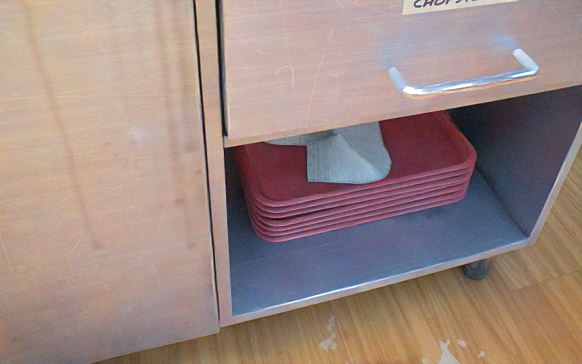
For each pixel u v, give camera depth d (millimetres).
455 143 864
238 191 872
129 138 460
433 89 477
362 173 793
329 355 785
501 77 495
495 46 525
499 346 800
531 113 772
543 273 908
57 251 511
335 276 748
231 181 889
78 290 551
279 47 452
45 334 576
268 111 488
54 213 483
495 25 509
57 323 571
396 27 476
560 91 708
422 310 849
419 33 488
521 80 501
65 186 469
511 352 793
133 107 444
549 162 745
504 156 848
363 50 480
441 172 792
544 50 548
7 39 381
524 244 812
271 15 432
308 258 772
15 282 519
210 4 434
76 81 416
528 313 846
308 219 760
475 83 488
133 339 626
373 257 776
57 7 379
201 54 458
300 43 456
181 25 414
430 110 580
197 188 516
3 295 524
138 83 432
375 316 839
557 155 727
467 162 810
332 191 754
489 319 837
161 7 401
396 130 890
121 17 397
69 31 391
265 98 479
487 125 885
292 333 812
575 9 529
